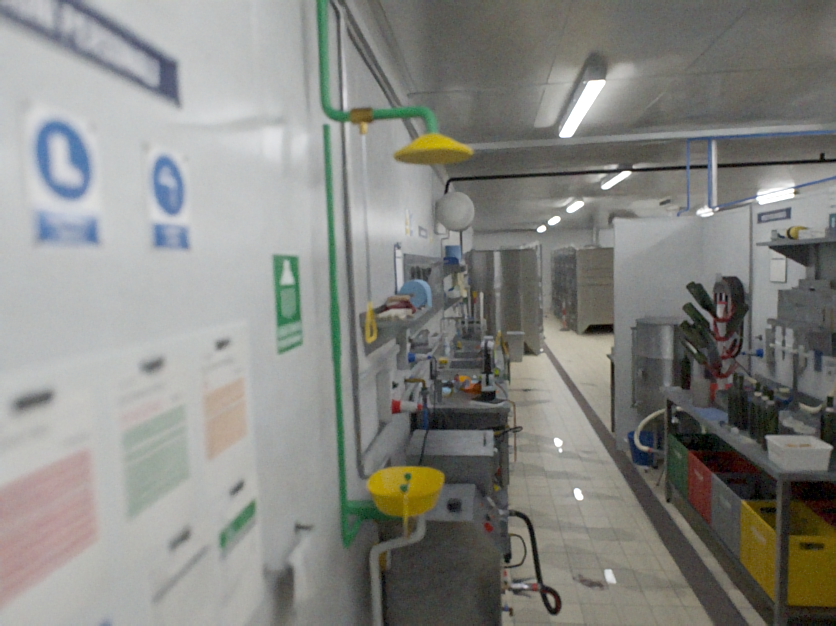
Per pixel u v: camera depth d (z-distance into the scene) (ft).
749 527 9.449
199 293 3.603
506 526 11.267
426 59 10.283
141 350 2.905
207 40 3.778
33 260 2.282
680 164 22.767
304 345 5.614
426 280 14.988
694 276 17.250
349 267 7.358
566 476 15.904
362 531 7.852
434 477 7.038
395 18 8.530
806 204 11.471
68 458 2.376
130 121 2.935
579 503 14.092
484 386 13.624
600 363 33.176
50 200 2.366
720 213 15.761
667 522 12.906
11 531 2.078
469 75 11.236
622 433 17.876
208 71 3.784
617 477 15.687
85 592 2.448
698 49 10.180
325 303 6.369
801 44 10.050
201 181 3.661
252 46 4.517
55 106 2.417
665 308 17.427
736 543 10.005
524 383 28.413
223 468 3.753
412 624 8.242
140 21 3.036
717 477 11.058
